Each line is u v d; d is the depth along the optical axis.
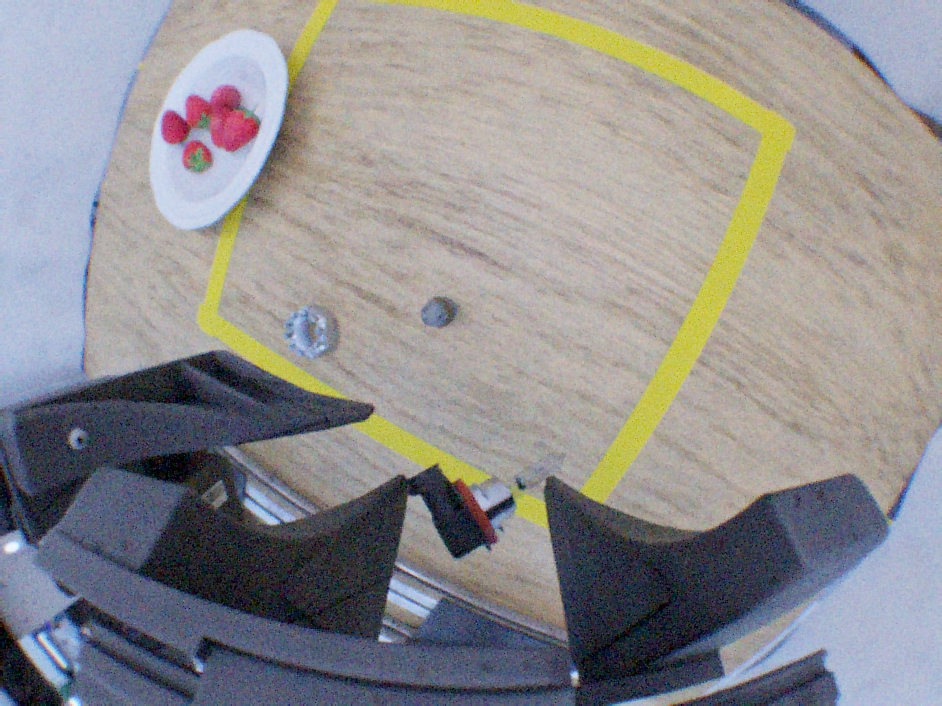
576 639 0.086
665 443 0.307
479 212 0.306
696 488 0.308
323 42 0.301
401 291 0.336
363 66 0.299
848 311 0.239
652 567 0.054
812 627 0.275
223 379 0.141
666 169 0.263
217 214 0.312
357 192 0.326
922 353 0.214
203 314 0.401
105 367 0.497
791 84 0.210
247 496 0.393
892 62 0.140
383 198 0.322
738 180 0.248
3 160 0.224
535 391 0.326
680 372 0.293
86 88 0.306
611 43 0.247
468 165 0.300
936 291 0.196
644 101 0.254
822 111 0.206
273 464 0.418
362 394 0.366
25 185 0.286
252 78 0.308
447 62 0.283
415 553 0.394
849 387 0.250
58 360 0.464
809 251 0.242
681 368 0.292
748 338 0.272
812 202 0.232
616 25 0.241
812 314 0.251
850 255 0.229
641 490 0.321
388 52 0.291
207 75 0.302
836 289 0.240
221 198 0.316
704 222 0.264
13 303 0.337
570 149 0.278
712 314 0.277
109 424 0.072
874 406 0.243
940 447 0.201
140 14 0.300
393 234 0.327
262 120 0.321
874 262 0.221
